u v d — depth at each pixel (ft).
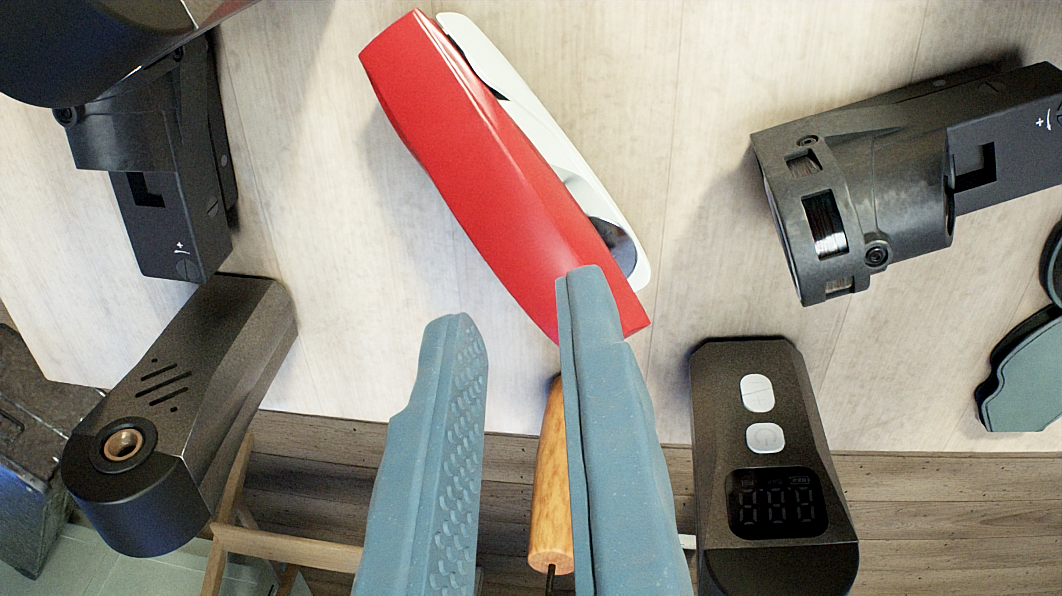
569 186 0.810
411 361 1.072
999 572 5.493
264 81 0.797
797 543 0.670
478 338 0.552
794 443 0.780
